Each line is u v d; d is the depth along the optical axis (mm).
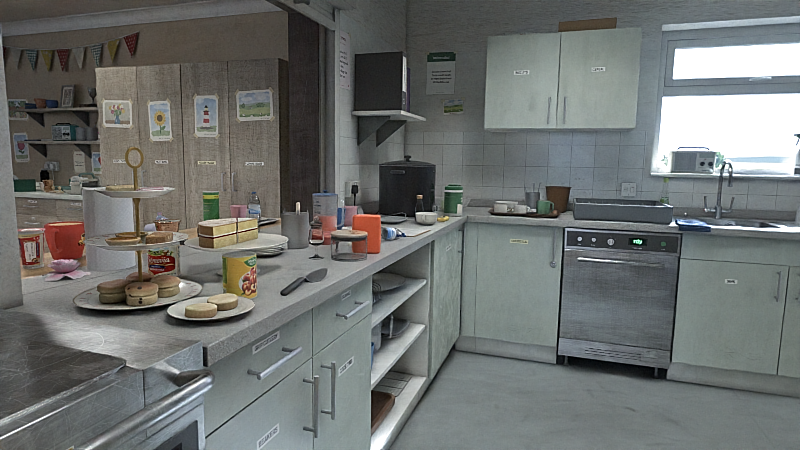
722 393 2665
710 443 2182
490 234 2998
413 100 3662
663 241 2680
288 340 1149
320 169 2477
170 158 3787
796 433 2276
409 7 3594
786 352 2571
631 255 2742
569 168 3365
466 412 2419
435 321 2497
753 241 2563
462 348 3205
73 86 4589
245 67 3487
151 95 3778
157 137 3804
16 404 575
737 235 2561
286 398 1154
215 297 1054
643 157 3212
